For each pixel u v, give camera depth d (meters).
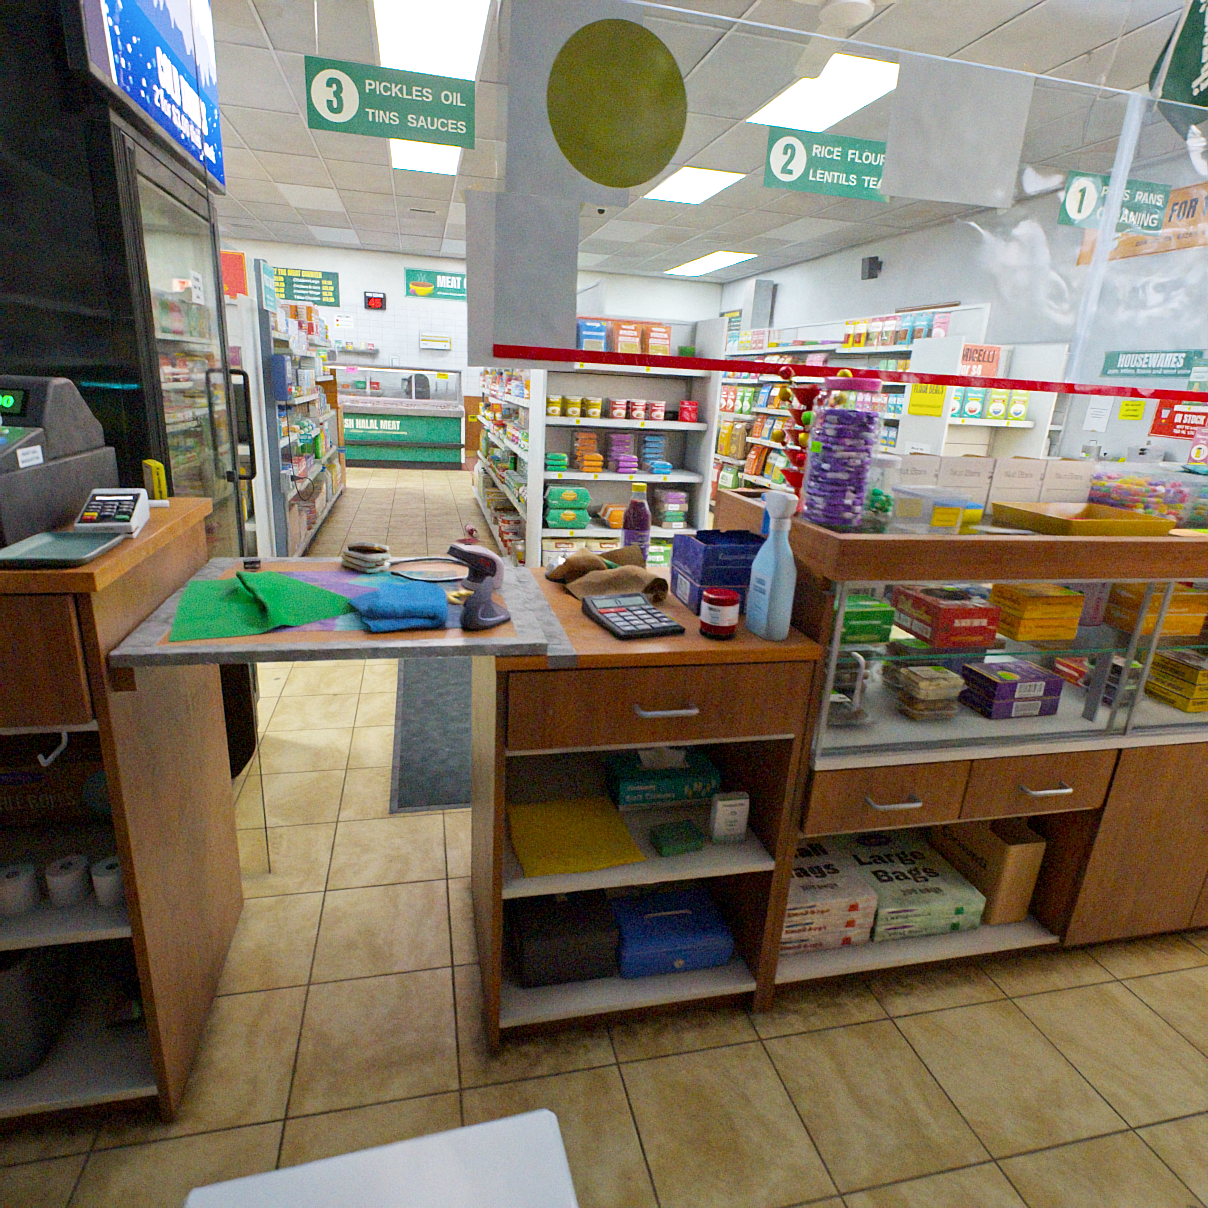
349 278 11.799
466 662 3.353
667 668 1.235
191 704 1.407
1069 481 1.677
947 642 1.474
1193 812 1.655
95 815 1.384
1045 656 1.886
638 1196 1.202
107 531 1.126
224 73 4.796
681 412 3.979
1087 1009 1.628
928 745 1.442
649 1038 1.493
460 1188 0.778
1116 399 5.801
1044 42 3.751
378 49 4.278
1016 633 1.540
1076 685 1.808
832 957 1.602
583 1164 1.246
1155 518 1.516
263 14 3.948
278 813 2.163
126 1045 1.313
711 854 1.453
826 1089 1.406
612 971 1.521
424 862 1.986
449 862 1.992
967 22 3.598
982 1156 1.298
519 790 1.638
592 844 1.456
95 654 1.010
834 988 1.645
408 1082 1.372
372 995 1.557
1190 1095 1.437
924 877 1.744
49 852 1.302
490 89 4.804
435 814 2.203
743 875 1.586
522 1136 0.835
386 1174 0.788
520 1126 0.846
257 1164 1.217
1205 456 4.962
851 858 1.800
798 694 1.311
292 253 11.516
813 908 1.571
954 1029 1.556
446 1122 1.303
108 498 1.210
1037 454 4.430
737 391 7.428
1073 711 1.658
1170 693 1.723
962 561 1.304
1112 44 3.734
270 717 2.741
